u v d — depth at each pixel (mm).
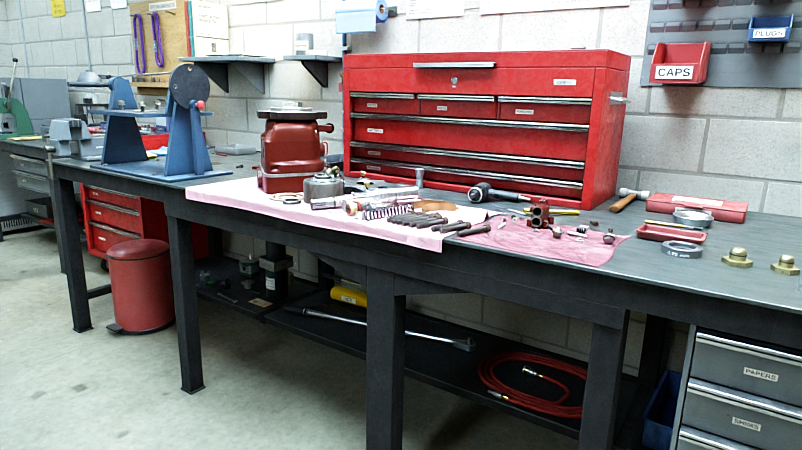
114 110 2229
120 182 2203
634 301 1110
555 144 1747
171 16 3333
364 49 2569
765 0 1654
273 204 1672
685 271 1128
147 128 3378
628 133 1966
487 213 1541
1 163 4317
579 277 1167
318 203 1593
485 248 1273
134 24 3522
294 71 2855
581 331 2214
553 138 1747
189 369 2189
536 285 1229
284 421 2050
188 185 1970
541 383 1976
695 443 1097
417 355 2165
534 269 1224
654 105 1898
